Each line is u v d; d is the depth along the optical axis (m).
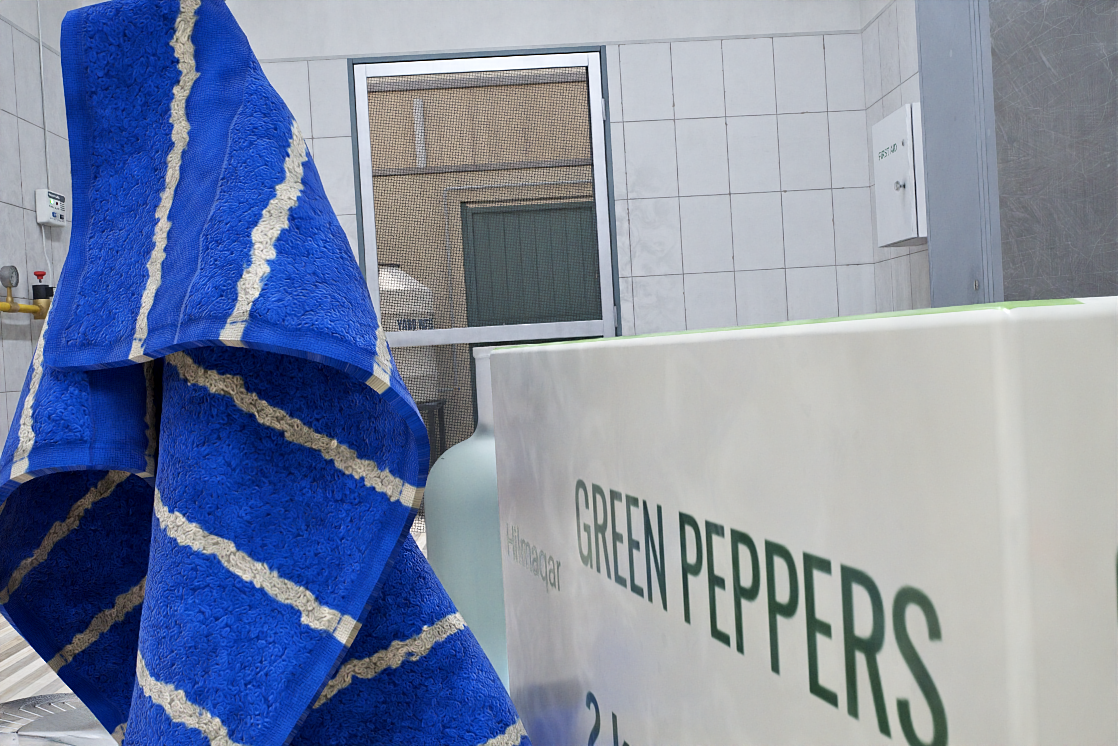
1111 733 0.141
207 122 0.325
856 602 0.173
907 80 3.742
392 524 0.300
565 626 0.340
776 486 0.197
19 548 0.365
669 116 4.191
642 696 0.275
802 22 4.198
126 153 0.332
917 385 0.154
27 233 3.563
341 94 4.155
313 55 4.149
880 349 0.162
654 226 4.199
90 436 0.314
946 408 0.148
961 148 2.187
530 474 0.371
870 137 4.174
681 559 0.244
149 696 0.296
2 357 3.345
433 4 4.157
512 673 0.417
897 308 3.984
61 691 0.580
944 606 0.151
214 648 0.292
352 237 4.168
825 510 0.181
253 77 0.330
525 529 0.382
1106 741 0.141
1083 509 0.139
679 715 0.251
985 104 2.062
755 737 0.212
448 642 0.354
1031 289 1.193
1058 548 0.138
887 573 0.164
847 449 0.173
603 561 0.299
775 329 0.195
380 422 0.310
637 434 0.266
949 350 0.146
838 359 0.174
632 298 4.202
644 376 0.259
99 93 0.329
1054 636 0.138
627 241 4.197
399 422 0.303
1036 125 1.158
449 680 0.349
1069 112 1.086
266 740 0.280
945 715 0.152
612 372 0.281
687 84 4.191
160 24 0.330
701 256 4.206
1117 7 0.987
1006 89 1.224
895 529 0.161
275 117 0.325
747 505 0.209
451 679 0.349
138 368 0.331
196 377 0.318
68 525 0.382
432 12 4.158
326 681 0.288
